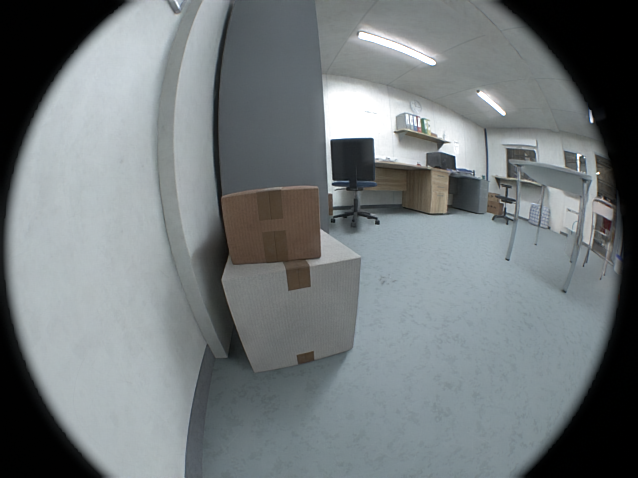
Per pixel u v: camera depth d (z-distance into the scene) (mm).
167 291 309
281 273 362
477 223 2049
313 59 531
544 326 311
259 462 195
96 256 130
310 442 250
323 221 782
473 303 602
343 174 1742
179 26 140
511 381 228
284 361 444
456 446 155
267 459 205
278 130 624
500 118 2096
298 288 382
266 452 221
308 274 379
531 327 351
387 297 742
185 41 176
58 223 62
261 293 362
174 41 163
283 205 358
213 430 249
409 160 2977
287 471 181
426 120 2492
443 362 394
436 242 1357
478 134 3096
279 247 384
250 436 254
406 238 1485
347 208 3047
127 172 189
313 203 365
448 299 665
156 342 230
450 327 516
